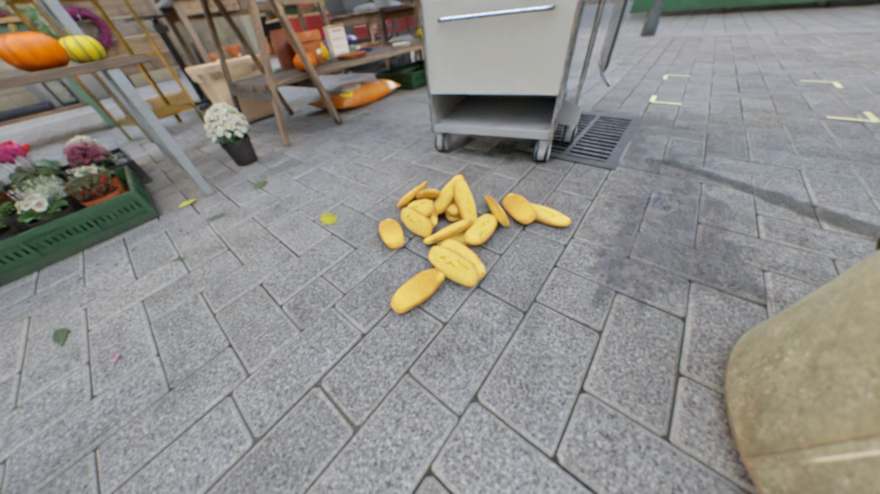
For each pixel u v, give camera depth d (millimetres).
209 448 365
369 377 420
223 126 1021
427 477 321
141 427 393
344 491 315
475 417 361
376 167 990
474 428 351
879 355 190
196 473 344
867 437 186
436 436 349
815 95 1094
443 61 778
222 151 1365
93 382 460
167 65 1660
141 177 1137
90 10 2138
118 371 470
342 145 1209
